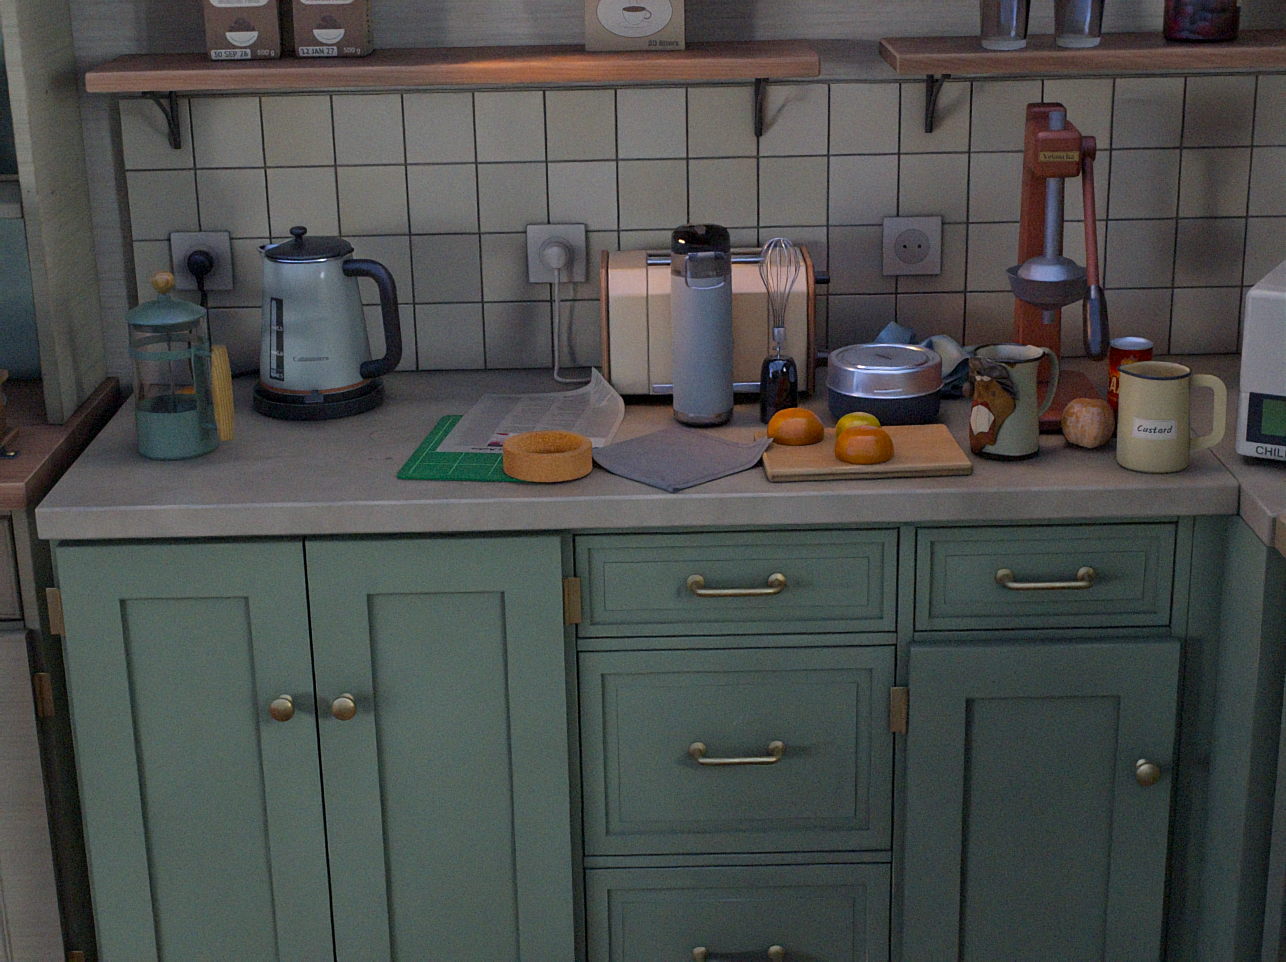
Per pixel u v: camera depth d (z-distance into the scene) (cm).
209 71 267.4
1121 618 254.5
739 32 287.9
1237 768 248.3
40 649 266.2
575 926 267.8
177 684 255.2
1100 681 254.6
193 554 249.1
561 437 257.1
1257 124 289.7
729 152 290.7
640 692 257.4
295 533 246.0
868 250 295.3
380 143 290.3
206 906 265.0
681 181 292.1
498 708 256.3
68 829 276.1
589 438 266.9
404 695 255.7
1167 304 297.8
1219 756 256.1
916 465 248.7
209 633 253.1
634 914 267.3
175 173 291.6
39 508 245.1
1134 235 294.7
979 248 295.2
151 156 290.8
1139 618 254.5
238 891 264.3
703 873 265.4
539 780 258.7
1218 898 257.8
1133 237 294.8
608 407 279.6
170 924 265.8
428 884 264.0
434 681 255.2
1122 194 292.8
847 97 288.4
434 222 293.8
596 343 299.4
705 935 268.3
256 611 251.4
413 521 245.5
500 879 263.8
